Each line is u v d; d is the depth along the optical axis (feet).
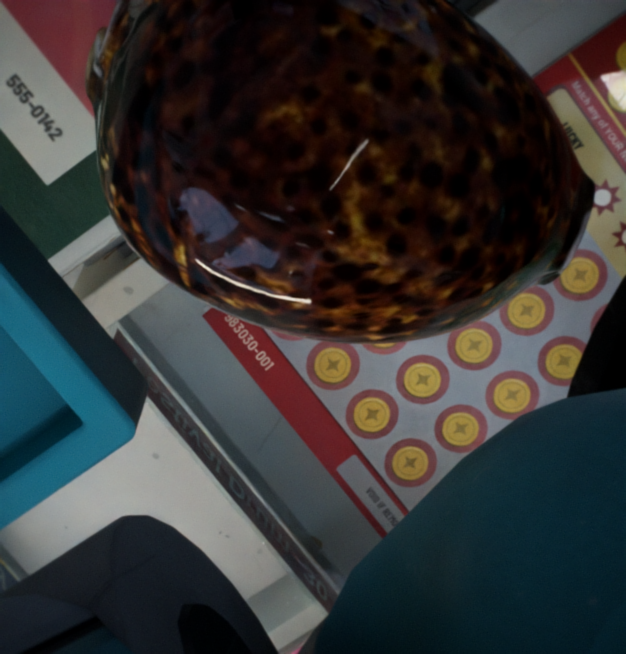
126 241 0.968
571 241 0.988
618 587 0.285
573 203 0.981
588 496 0.293
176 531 0.367
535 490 0.297
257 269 0.895
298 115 0.865
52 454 1.021
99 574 0.329
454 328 0.970
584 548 0.288
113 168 0.938
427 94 0.882
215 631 0.350
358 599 0.335
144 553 0.346
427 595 0.304
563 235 0.978
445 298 0.918
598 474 0.296
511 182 0.910
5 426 1.066
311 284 0.893
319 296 0.901
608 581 0.286
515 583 0.290
